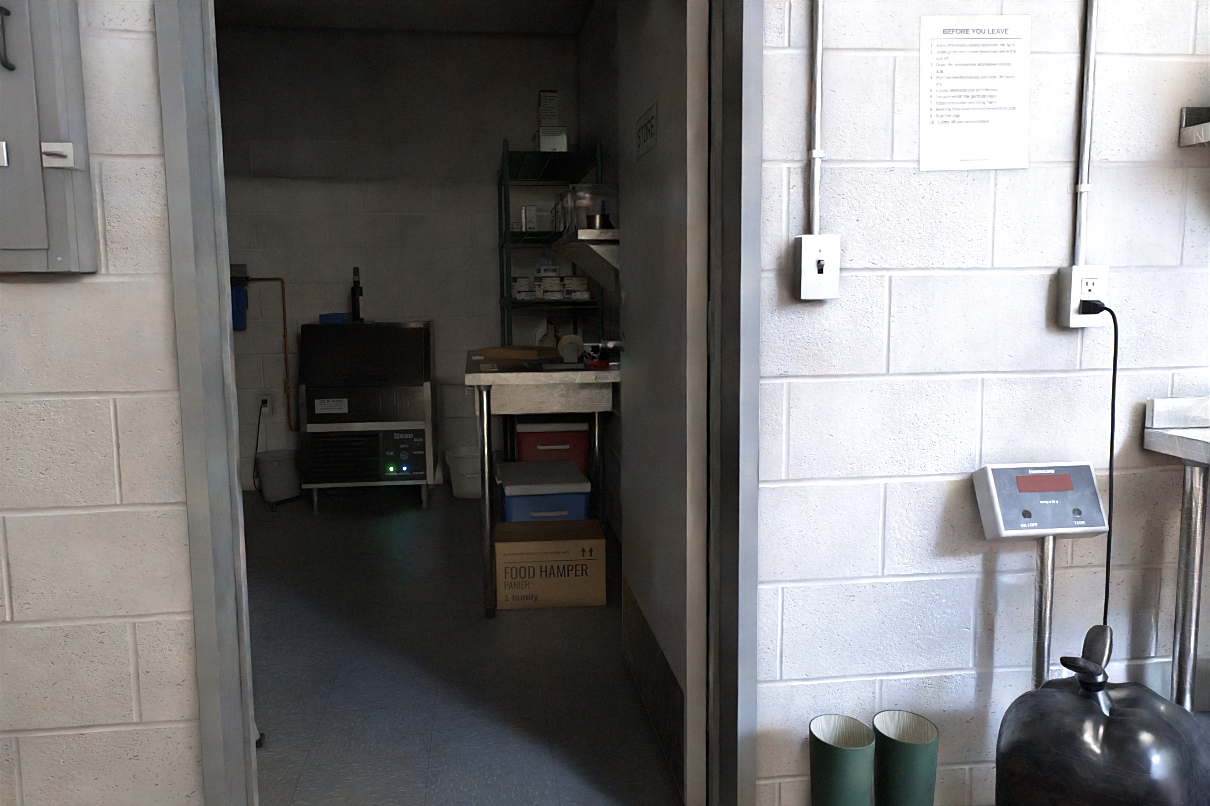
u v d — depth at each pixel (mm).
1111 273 1895
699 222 2000
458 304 5673
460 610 3519
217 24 5305
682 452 2098
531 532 3632
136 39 1616
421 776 2333
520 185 5614
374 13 5111
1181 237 1906
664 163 2214
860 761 1687
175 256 1652
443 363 5702
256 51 5365
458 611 3508
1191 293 1923
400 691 2822
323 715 2671
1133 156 1872
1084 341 1905
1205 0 1854
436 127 5538
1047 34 1821
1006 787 1614
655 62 2292
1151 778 1472
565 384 3667
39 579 1698
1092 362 1912
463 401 5744
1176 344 1931
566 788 2271
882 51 1784
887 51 1785
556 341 5117
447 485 5723
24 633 1705
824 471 1866
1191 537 1874
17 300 1639
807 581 1888
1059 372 1906
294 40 5384
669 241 2180
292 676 2940
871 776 1715
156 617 1732
